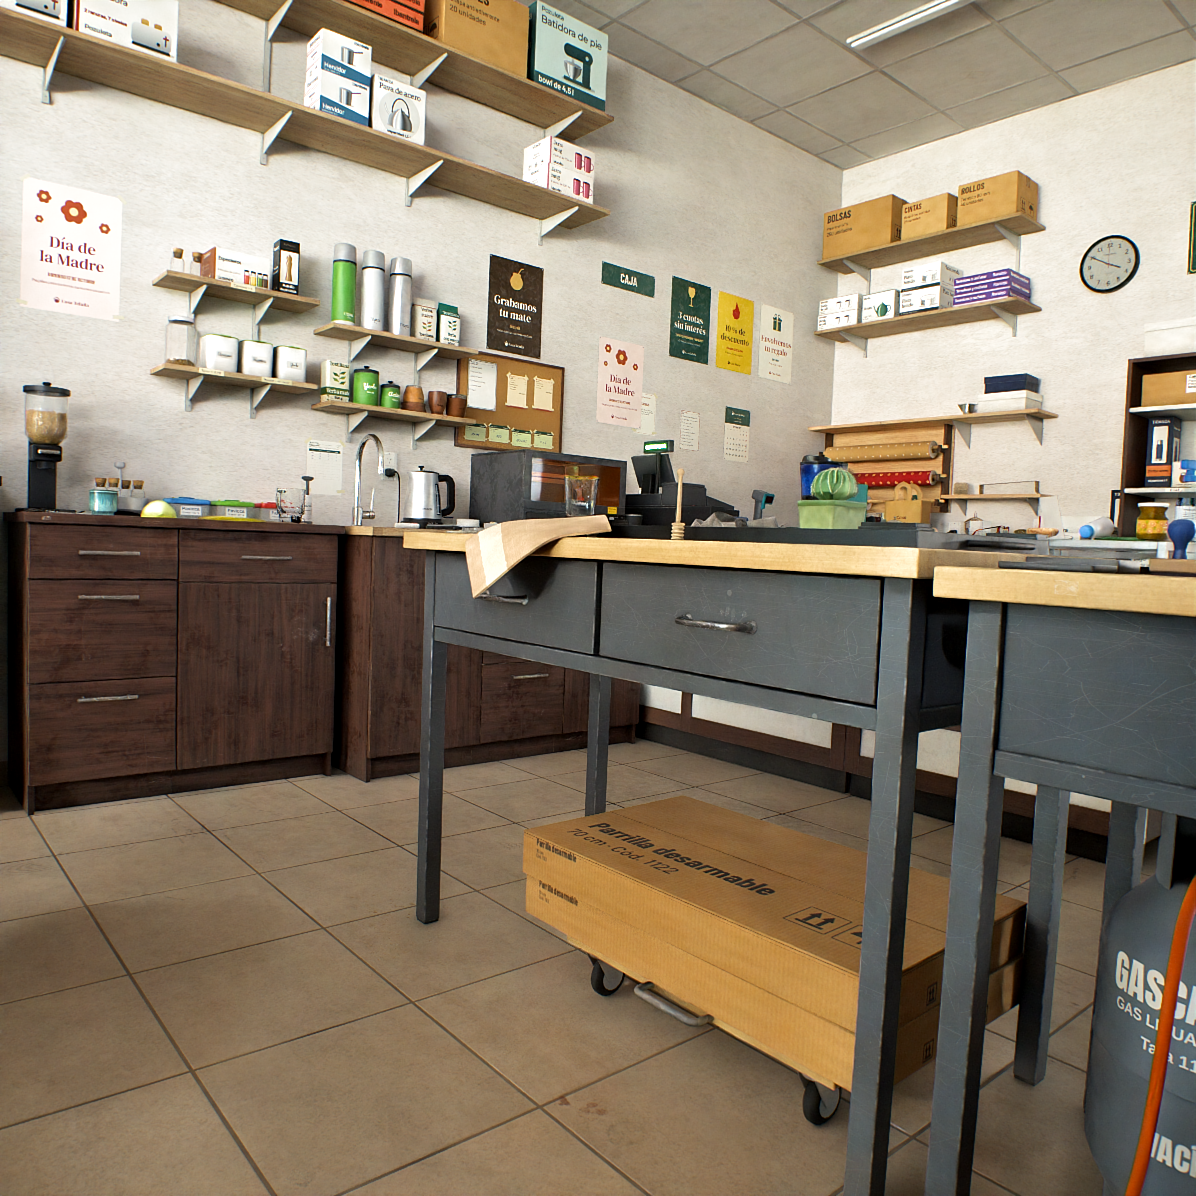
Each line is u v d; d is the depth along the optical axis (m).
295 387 3.341
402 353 3.797
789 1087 1.467
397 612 3.219
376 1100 1.388
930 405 5.204
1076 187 4.564
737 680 1.369
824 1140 1.333
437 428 3.929
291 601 3.121
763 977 1.363
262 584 3.052
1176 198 4.212
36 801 2.703
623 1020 1.663
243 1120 1.321
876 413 5.476
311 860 2.416
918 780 3.056
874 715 1.165
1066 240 4.608
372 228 3.671
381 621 3.181
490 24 3.617
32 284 2.920
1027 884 2.439
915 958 1.292
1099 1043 1.162
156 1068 1.438
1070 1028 1.678
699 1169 1.260
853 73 4.469
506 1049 1.550
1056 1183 1.246
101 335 3.065
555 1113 1.377
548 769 3.510
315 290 3.538
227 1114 1.333
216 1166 1.219
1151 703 0.914
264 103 3.109
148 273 3.146
